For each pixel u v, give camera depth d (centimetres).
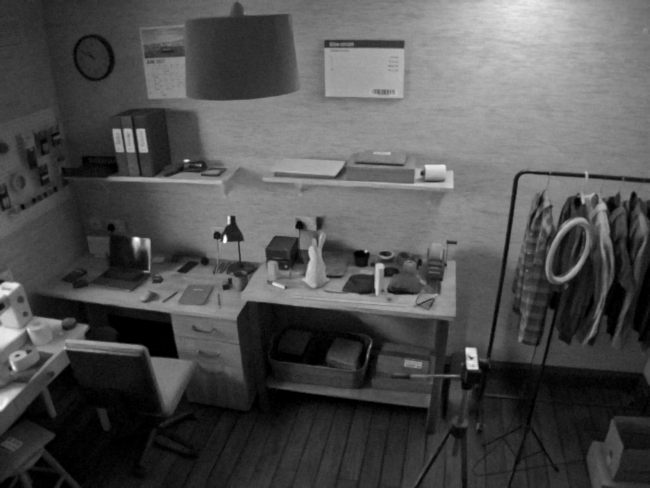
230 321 283.3
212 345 294.4
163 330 383.0
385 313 260.8
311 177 274.4
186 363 287.8
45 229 319.7
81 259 345.7
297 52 273.1
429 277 283.1
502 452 279.3
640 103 243.6
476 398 320.5
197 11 274.4
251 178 312.9
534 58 247.1
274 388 331.5
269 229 325.8
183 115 304.3
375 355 332.5
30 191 300.6
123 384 239.0
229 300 294.3
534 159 269.5
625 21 229.0
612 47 235.6
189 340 296.9
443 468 271.8
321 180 271.3
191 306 289.3
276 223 322.7
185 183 324.7
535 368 325.4
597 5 229.0
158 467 276.1
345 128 286.3
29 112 295.2
